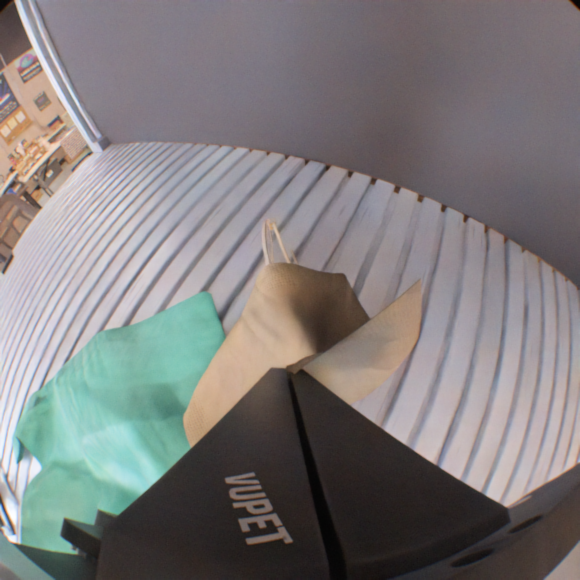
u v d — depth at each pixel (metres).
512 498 0.109
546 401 0.143
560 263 0.192
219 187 0.304
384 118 0.208
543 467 0.112
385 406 0.184
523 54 0.060
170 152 0.378
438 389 0.174
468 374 0.183
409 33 0.110
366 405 0.176
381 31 0.120
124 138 0.443
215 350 0.201
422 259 0.228
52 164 2.363
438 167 0.223
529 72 0.071
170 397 0.173
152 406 0.164
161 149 0.392
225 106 0.280
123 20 0.138
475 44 0.084
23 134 1.729
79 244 0.300
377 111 0.204
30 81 1.192
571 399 0.133
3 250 0.520
